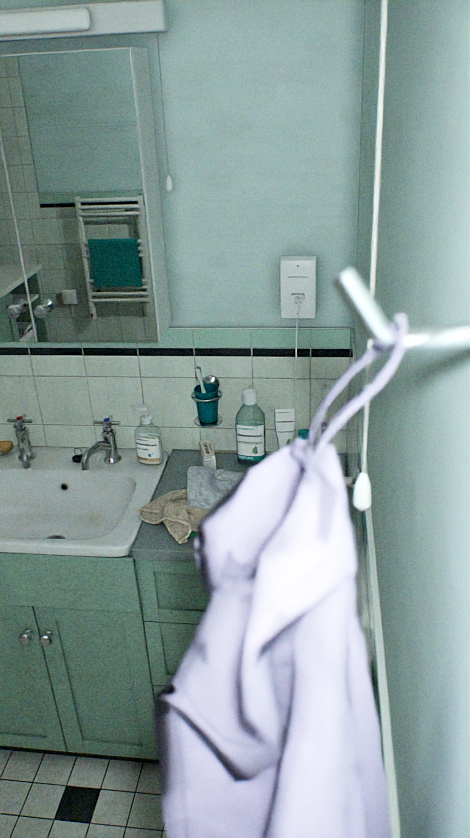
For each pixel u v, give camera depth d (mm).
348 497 1702
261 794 393
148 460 1877
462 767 344
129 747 1898
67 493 1906
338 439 1886
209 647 335
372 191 1114
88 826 1847
